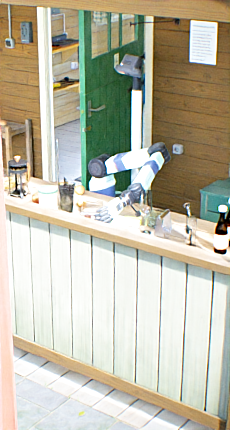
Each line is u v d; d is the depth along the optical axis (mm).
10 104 7151
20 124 7091
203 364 3609
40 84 6828
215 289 3434
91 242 3827
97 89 5489
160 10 3143
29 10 6661
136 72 4199
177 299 3588
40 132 7024
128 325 3834
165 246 3520
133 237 3622
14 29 6845
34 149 7137
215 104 5811
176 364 3714
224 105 5766
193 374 3666
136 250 3655
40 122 6986
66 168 7489
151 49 5999
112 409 4061
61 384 4286
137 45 5932
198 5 3028
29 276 4180
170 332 3676
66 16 8455
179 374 3722
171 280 3576
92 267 3884
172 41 5875
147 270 3648
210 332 3545
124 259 3717
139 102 4355
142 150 4293
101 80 5517
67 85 8371
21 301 4284
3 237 1338
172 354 3711
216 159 5955
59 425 3959
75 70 8782
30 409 4091
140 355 3845
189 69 5858
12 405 1472
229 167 5904
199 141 6001
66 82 8497
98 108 5418
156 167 4116
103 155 4491
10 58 6973
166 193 6354
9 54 6966
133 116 4392
